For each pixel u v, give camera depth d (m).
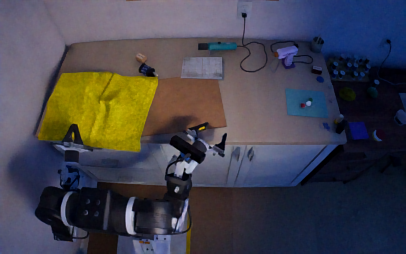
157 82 1.223
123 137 1.085
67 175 0.838
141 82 1.230
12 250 0.918
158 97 1.189
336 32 1.316
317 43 1.336
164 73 1.266
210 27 1.344
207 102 1.171
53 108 1.147
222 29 1.354
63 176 0.846
